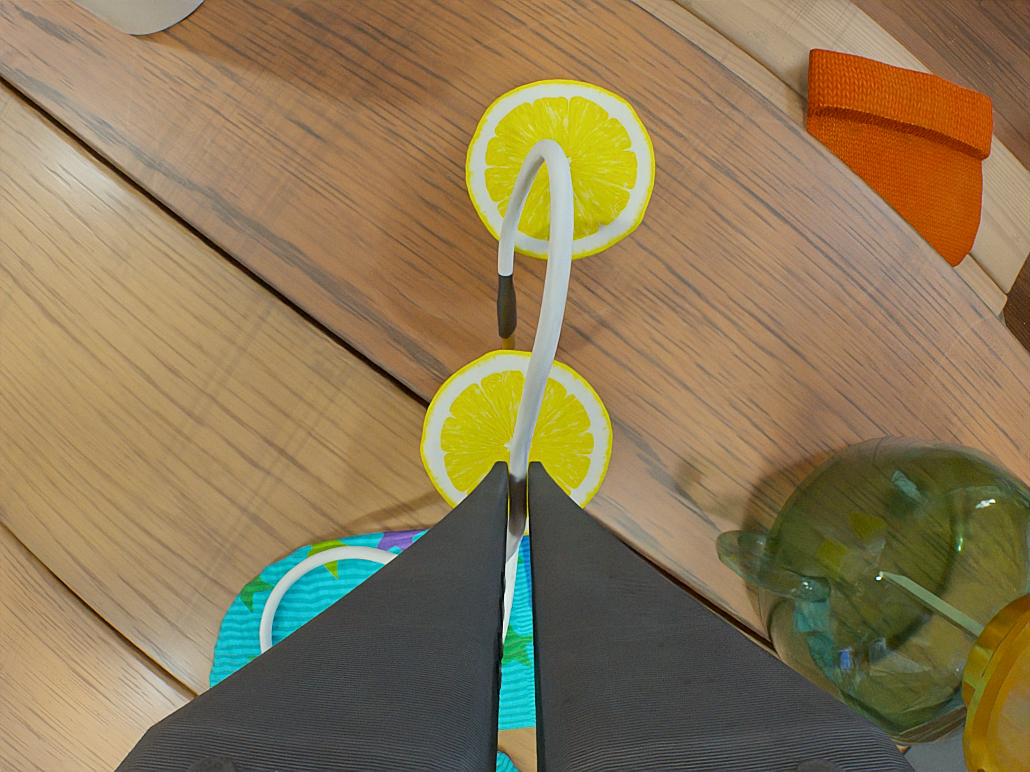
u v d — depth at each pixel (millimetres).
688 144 202
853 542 213
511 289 177
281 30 202
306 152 206
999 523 211
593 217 170
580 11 199
